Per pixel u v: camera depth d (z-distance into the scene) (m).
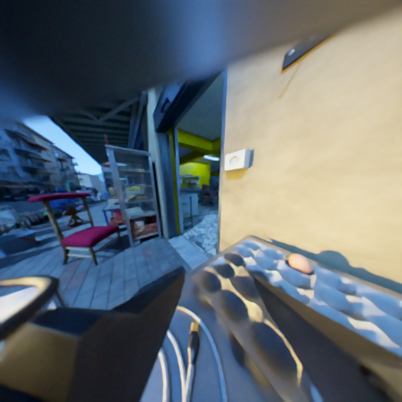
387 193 0.183
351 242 0.222
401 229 0.179
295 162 0.271
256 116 0.325
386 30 0.162
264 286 0.064
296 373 0.098
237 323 0.135
